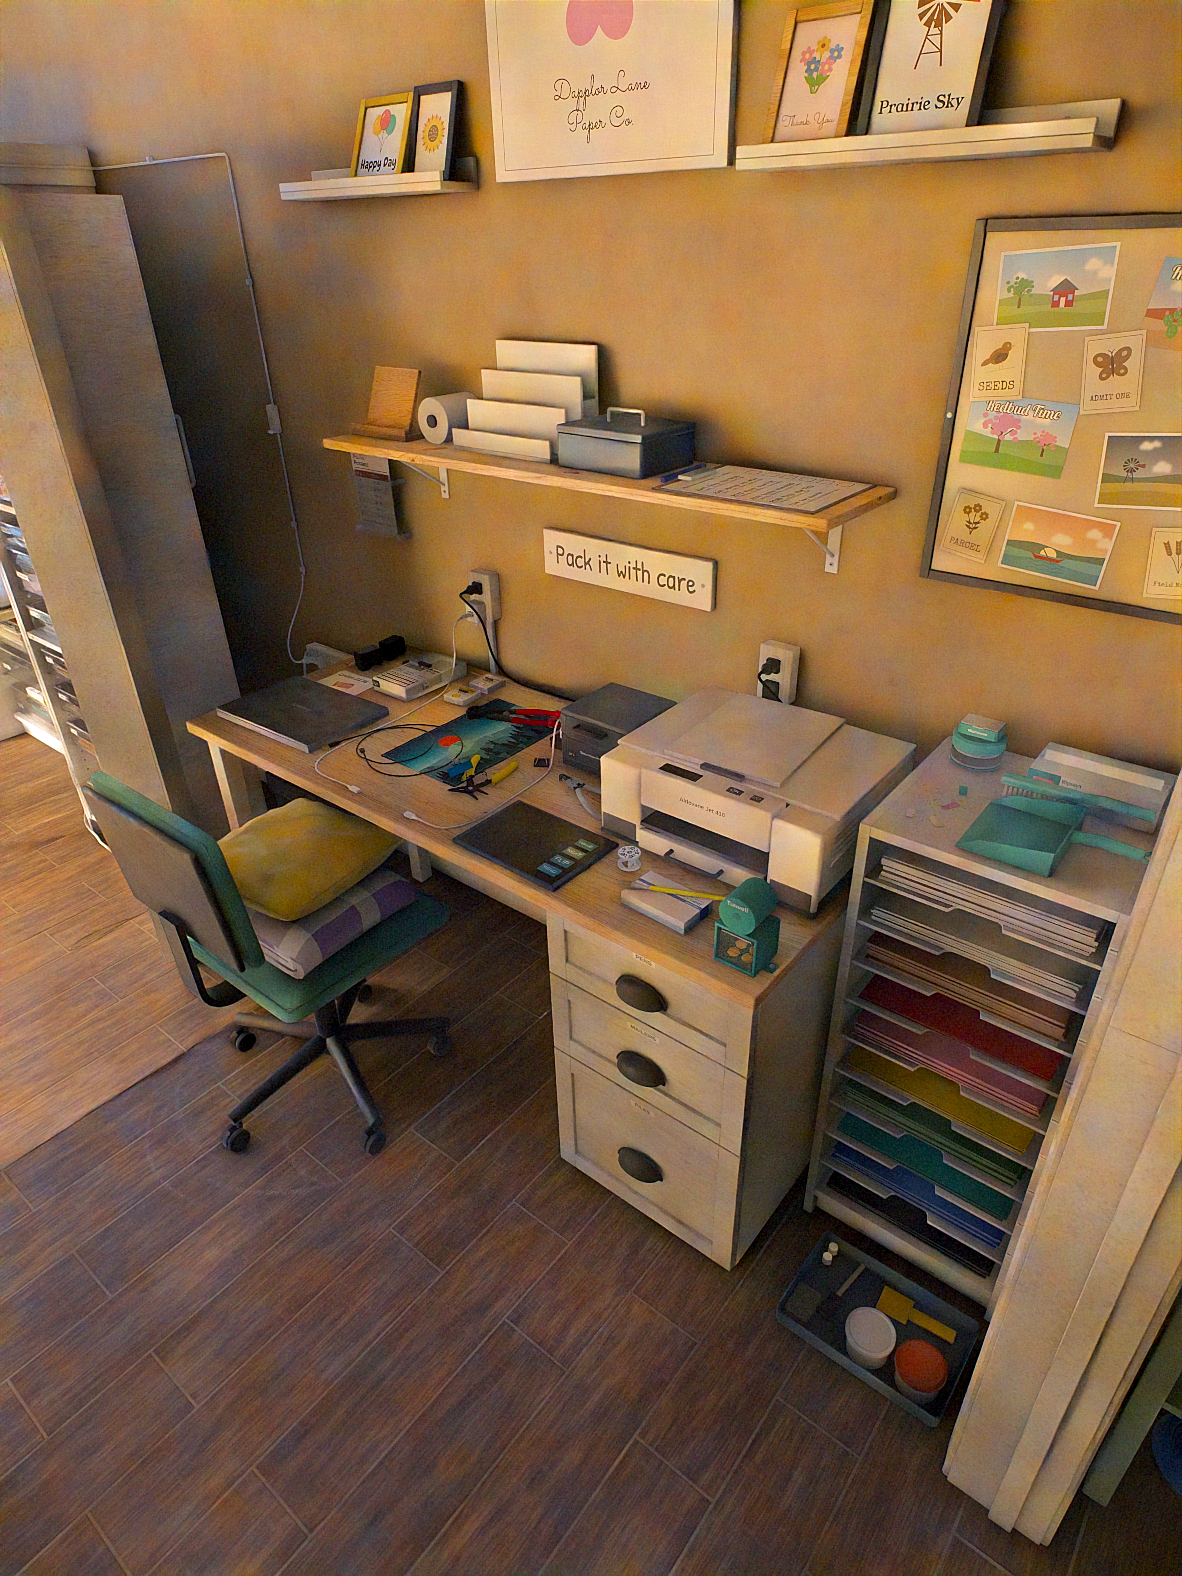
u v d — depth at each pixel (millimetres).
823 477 1613
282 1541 1409
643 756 1617
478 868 1631
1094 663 1462
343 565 2585
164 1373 1623
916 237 1372
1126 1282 1086
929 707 1667
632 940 1446
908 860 1403
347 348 2219
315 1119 2089
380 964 1882
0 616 2767
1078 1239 1104
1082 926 1268
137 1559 1393
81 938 2651
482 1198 1909
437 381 2083
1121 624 1415
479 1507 1443
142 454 2391
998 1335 1258
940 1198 1675
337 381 2289
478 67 1702
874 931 1589
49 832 3141
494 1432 1533
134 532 2436
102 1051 2278
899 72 1269
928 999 1553
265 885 1768
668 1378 1601
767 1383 1591
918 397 1462
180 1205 1908
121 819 1636
